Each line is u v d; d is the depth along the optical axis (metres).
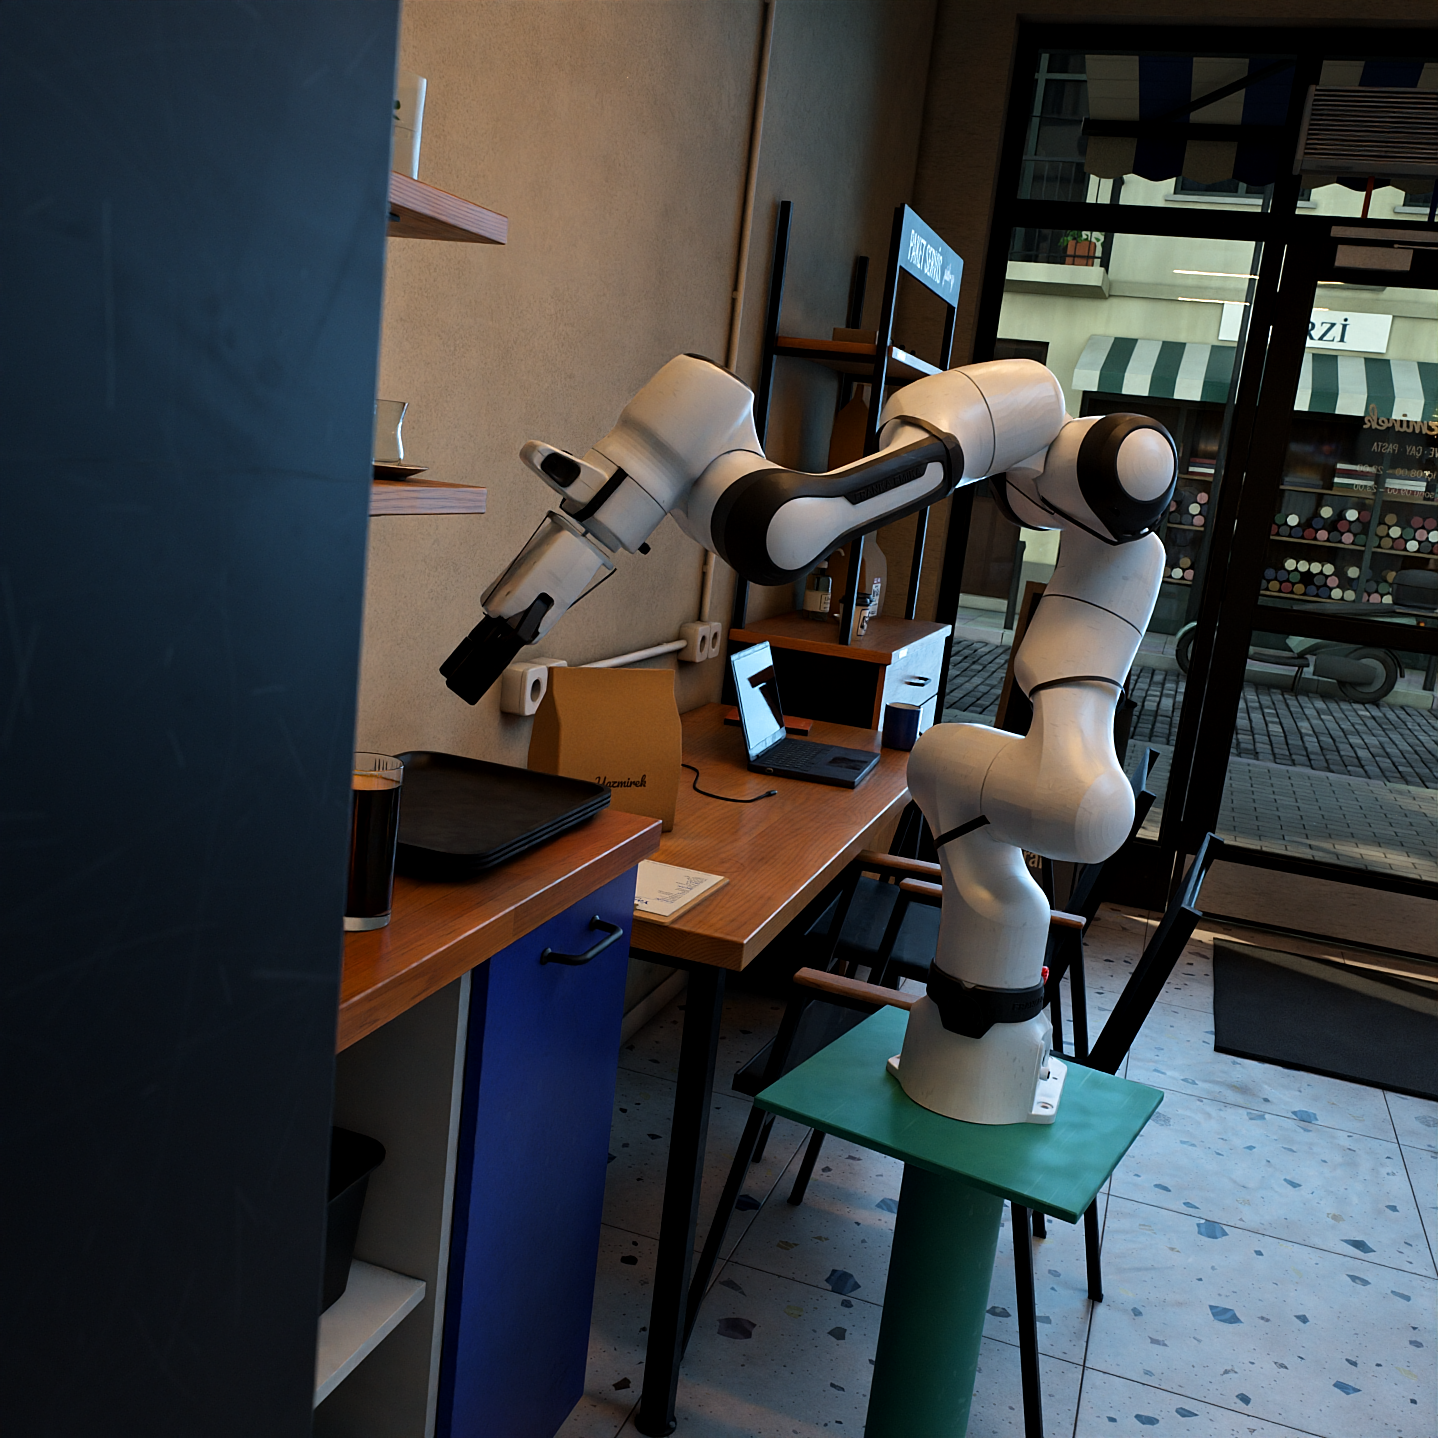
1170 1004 3.907
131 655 0.181
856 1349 2.229
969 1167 1.355
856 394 3.750
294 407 0.204
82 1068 0.185
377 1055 1.428
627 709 2.206
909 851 3.274
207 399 0.186
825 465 4.110
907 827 3.146
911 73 4.294
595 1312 2.247
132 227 0.169
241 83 0.182
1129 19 4.333
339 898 0.238
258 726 0.208
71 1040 0.182
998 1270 2.497
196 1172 0.212
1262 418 4.439
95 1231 0.193
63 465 0.165
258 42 0.184
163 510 0.182
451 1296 1.468
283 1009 0.227
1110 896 4.807
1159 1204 2.795
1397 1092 3.480
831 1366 2.180
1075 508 1.403
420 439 2.002
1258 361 4.411
